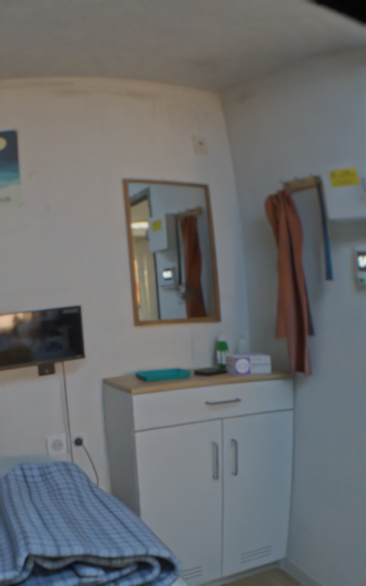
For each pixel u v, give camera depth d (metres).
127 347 2.005
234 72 1.295
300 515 2.117
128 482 1.964
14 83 1.322
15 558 1.208
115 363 2.013
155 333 2.024
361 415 1.613
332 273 1.481
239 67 1.224
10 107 1.390
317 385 1.814
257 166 1.662
